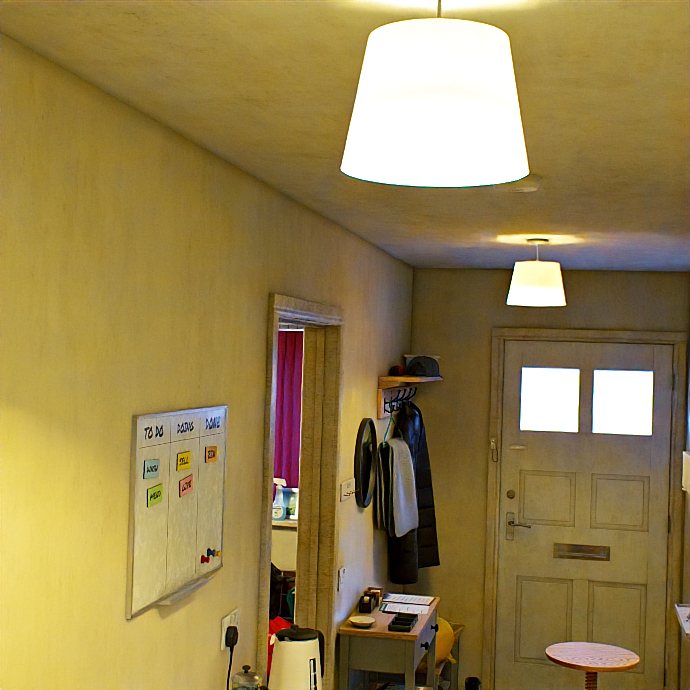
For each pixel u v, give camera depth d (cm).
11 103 182.5
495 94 132.7
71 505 208.3
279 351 641.8
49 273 197.1
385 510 515.3
